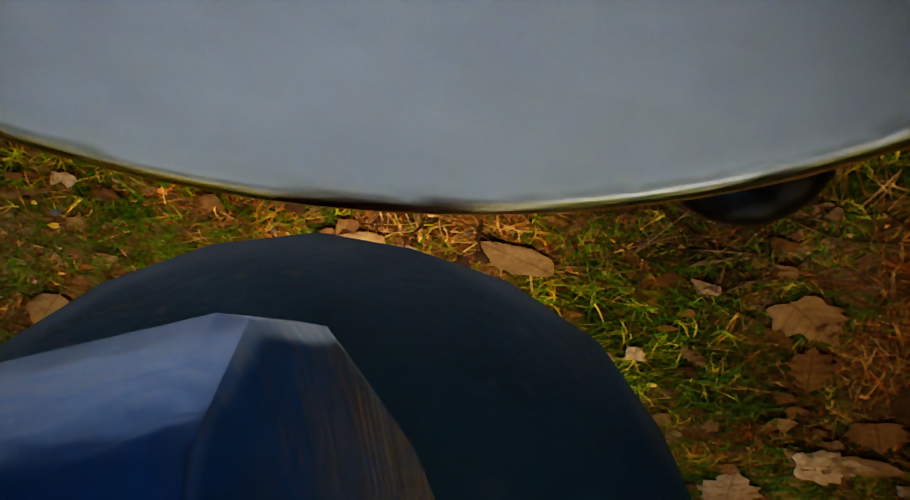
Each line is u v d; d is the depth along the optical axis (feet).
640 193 1.084
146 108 1.081
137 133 1.100
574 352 0.169
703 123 1.030
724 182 1.067
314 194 1.124
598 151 1.060
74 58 1.055
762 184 1.070
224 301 0.164
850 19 0.955
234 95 1.063
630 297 7.072
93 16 1.026
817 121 1.017
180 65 1.049
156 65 1.051
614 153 1.059
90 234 7.212
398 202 1.119
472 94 1.036
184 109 1.078
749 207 1.528
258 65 1.040
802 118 1.017
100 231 7.180
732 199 1.524
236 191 1.133
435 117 1.055
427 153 1.080
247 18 1.012
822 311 6.977
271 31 1.017
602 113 1.034
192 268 0.171
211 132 1.091
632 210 6.668
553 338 0.169
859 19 0.954
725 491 8.064
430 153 1.080
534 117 1.044
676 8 0.965
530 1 0.974
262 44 1.026
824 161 1.043
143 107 1.081
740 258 6.801
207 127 1.088
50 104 1.090
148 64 1.051
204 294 0.166
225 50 1.034
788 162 1.046
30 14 1.032
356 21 1.003
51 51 1.053
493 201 1.107
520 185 1.092
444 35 1.002
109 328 0.166
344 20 1.003
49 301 7.594
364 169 1.099
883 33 0.960
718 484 8.028
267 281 0.166
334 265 0.169
